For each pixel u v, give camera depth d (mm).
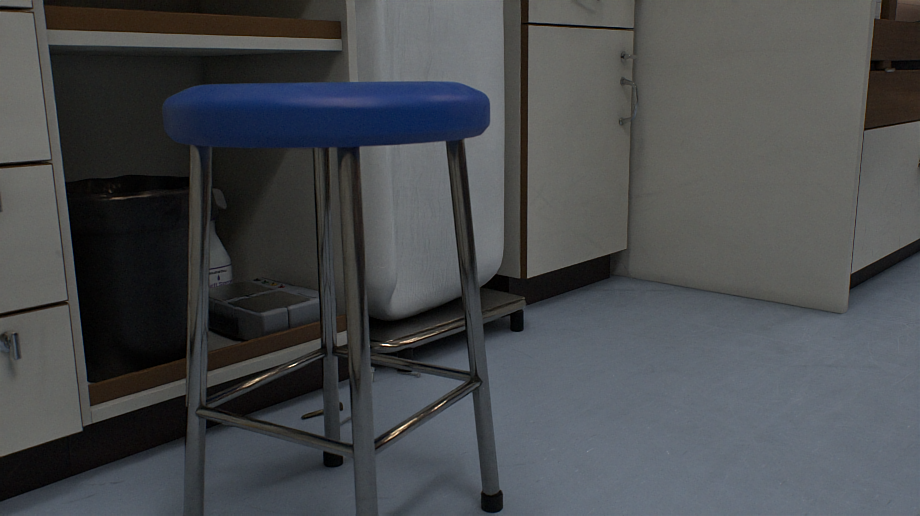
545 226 1876
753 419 1298
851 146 1779
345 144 745
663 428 1268
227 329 1394
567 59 1852
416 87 785
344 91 748
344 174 767
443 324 1605
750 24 1880
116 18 1078
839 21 1755
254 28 1227
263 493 1087
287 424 1301
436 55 1486
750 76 1899
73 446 1139
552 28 1798
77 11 1041
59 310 1040
